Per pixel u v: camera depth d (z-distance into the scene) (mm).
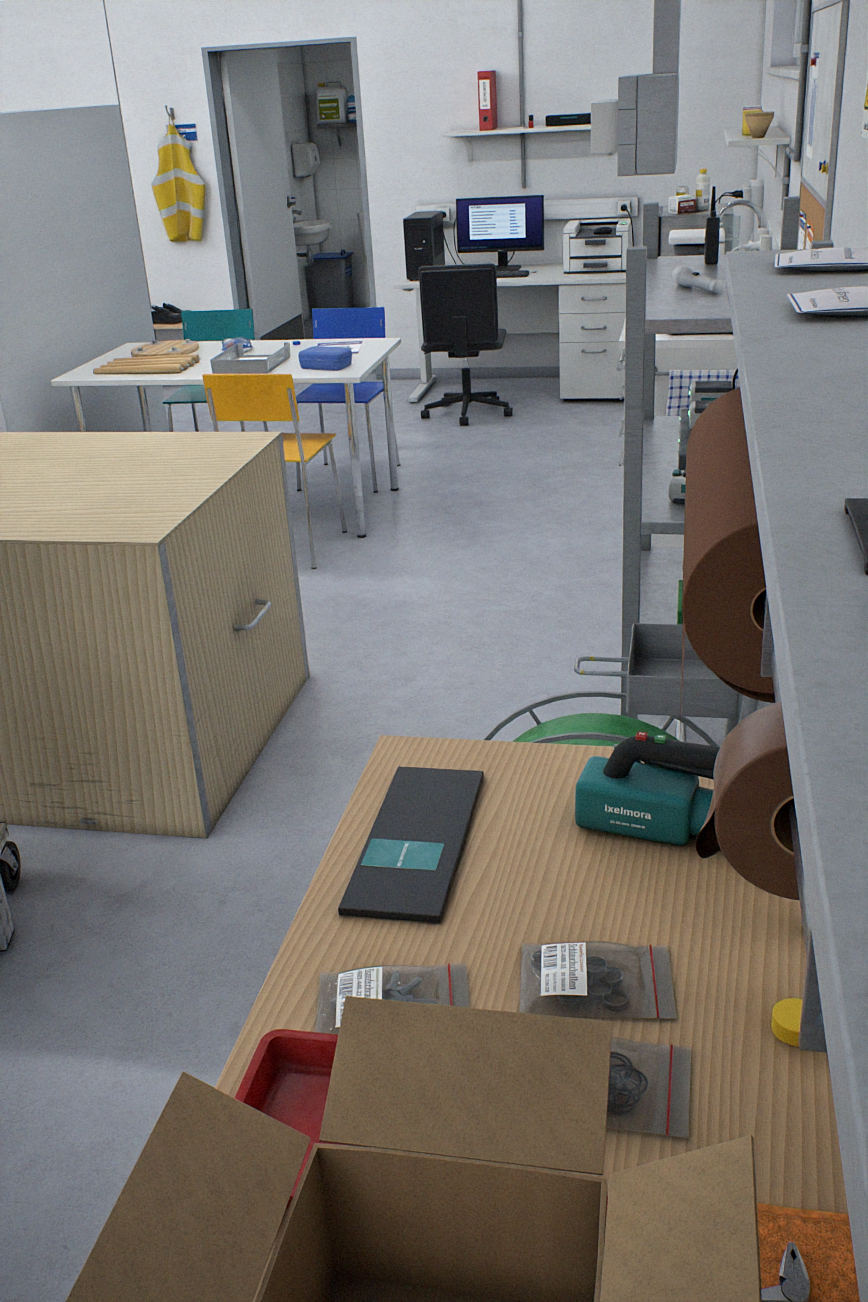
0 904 2844
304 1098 1223
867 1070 281
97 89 7684
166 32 7453
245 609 3495
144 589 2957
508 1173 943
